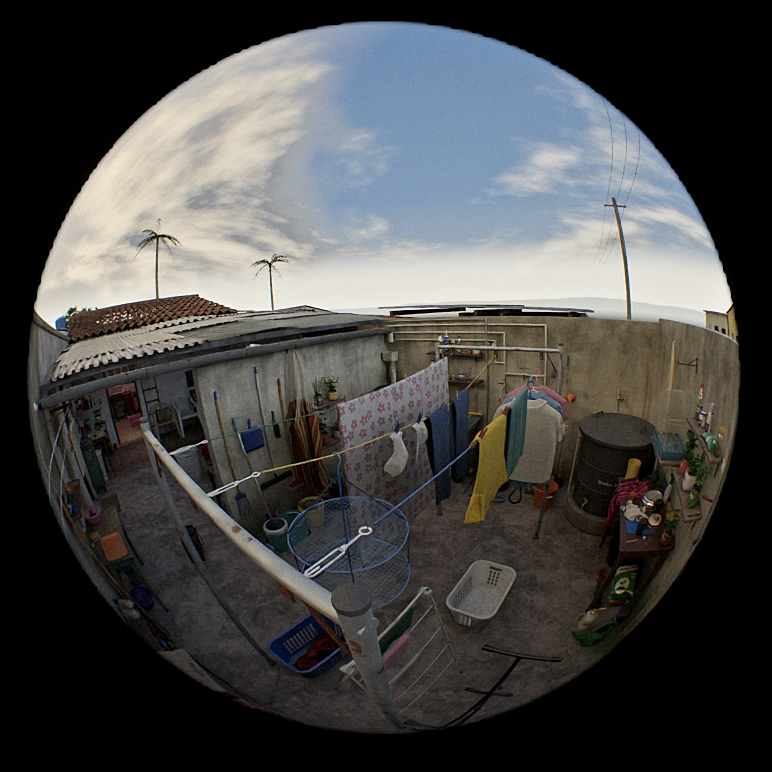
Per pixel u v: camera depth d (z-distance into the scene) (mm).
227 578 2200
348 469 1689
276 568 361
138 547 2272
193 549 1061
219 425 2595
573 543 2313
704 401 1102
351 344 4013
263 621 1758
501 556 2409
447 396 2687
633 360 2643
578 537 2371
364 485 1833
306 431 3136
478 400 3950
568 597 1681
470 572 2041
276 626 1727
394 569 2435
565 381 3173
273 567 364
